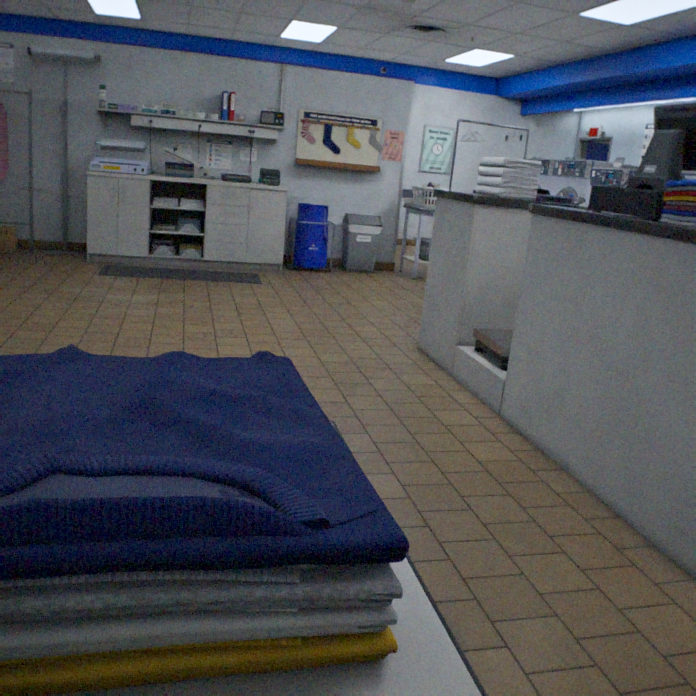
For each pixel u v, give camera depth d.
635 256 2.432
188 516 0.282
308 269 7.621
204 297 5.570
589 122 11.185
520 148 11.351
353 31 8.423
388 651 0.324
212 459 0.367
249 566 0.294
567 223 2.879
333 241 7.474
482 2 6.408
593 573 2.077
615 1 5.810
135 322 4.549
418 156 10.981
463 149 11.124
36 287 5.324
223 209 6.851
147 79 6.981
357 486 0.352
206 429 0.393
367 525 0.314
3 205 6.983
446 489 2.559
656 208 2.463
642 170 2.738
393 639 0.325
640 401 2.383
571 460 2.796
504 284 3.972
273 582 0.293
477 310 3.977
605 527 2.377
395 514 2.331
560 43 7.798
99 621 0.280
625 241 2.491
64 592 0.267
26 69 6.682
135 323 4.523
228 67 7.136
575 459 2.768
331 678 0.319
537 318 3.105
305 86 7.376
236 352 4.085
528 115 11.223
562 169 8.688
